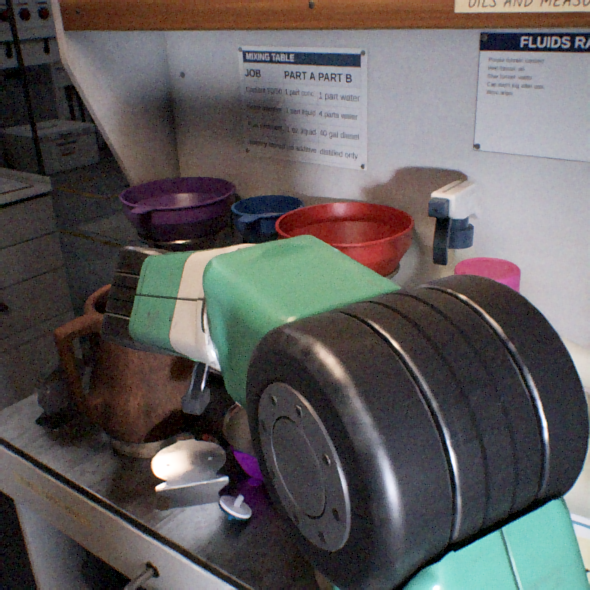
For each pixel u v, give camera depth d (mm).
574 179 673
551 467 237
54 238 2413
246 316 290
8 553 1969
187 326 365
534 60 655
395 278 846
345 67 783
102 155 6895
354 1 575
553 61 645
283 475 258
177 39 927
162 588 705
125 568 742
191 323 361
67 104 6824
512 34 659
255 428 277
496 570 229
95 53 861
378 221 818
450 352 228
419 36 719
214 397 888
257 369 260
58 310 2492
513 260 742
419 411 213
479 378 226
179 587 682
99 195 5505
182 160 1005
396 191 802
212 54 899
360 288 293
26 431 837
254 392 268
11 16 5538
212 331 323
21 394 2453
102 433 826
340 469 219
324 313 253
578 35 624
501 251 747
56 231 2421
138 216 860
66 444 809
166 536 665
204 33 895
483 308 246
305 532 254
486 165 723
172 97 972
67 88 6724
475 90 702
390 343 229
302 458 239
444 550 226
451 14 530
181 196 981
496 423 223
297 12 613
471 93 706
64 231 4686
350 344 224
